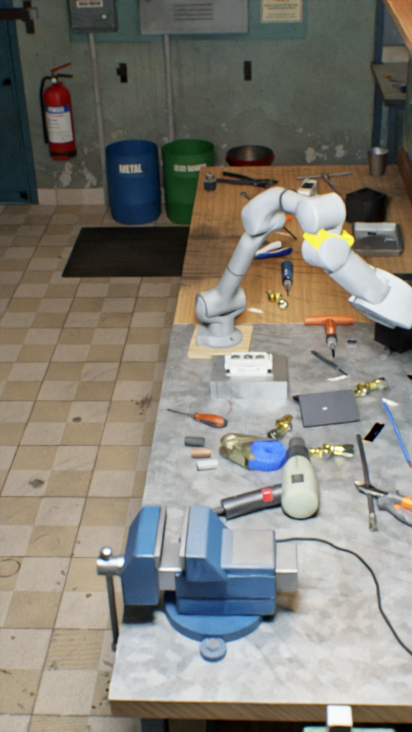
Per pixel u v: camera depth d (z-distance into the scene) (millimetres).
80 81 5300
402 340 2301
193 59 5209
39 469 3464
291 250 2822
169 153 5370
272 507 1841
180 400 2172
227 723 2231
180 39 5124
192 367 2294
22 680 2643
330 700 1450
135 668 1513
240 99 5311
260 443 1965
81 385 3946
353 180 3339
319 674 1493
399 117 5323
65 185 5623
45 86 5323
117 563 1572
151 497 1877
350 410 2073
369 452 1983
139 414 3750
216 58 5201
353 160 5464
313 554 1725
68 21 5102
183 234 5237
